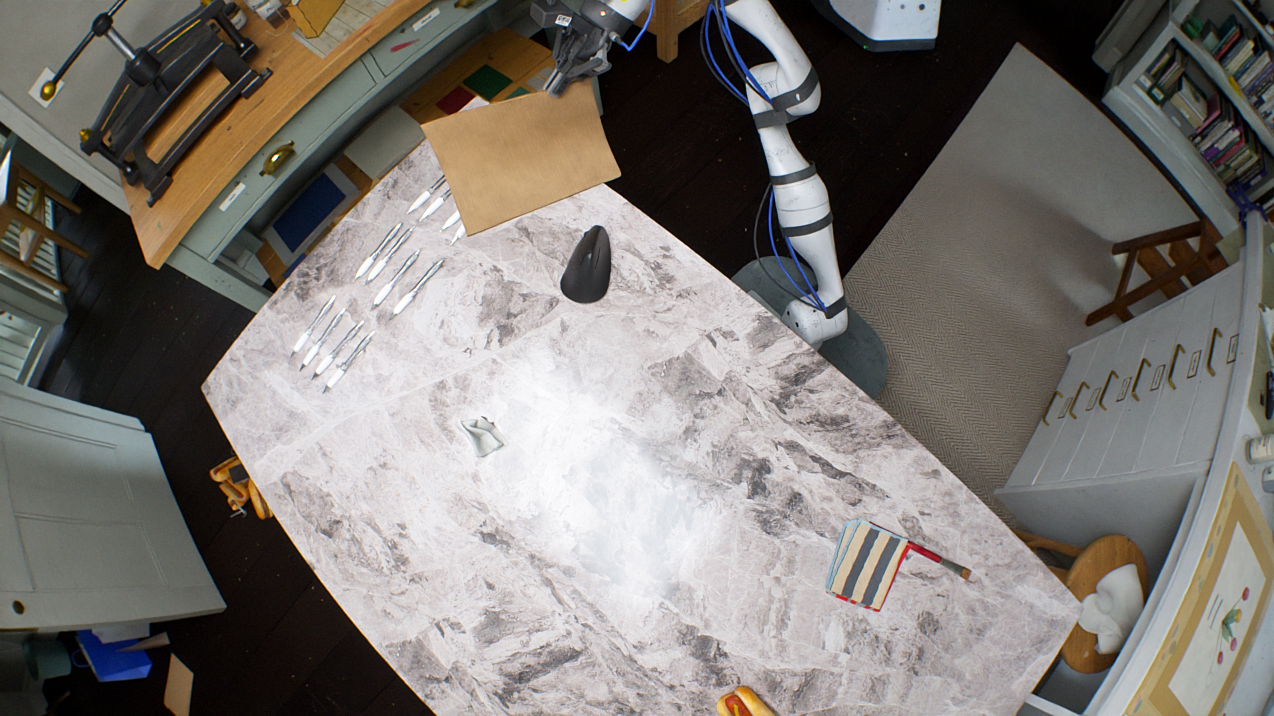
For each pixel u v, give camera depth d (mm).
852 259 1609
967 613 637
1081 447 1075
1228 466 498
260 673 1359
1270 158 1097
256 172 915
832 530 688
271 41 913
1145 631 498
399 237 850
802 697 628
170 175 817
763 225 1663
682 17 1741
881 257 1606
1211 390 658
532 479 732
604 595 685
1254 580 419
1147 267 1323
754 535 694
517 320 795
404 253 841
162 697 1317
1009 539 659
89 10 586
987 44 1871
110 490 1215
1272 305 553
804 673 637
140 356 1715
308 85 854
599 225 779
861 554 668
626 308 790
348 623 1405
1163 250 1552
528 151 809
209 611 1330
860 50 1861
